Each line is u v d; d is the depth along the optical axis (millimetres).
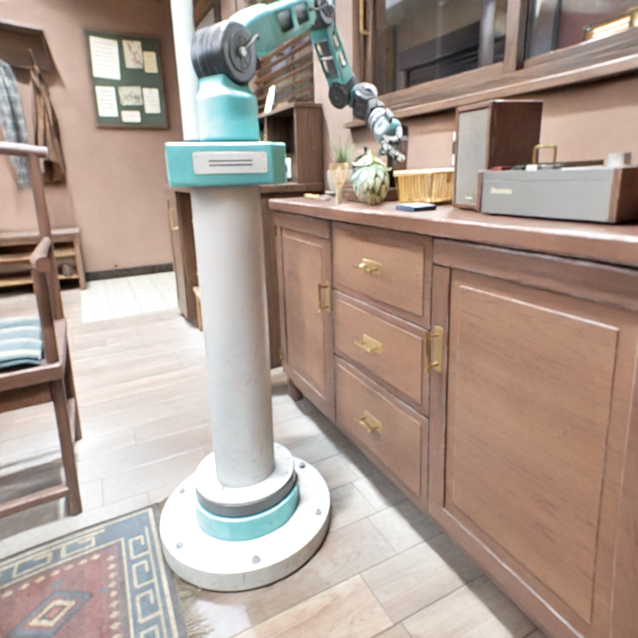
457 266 973
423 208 1141
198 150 1023
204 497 1228
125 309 3539
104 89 4265
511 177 922
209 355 1192
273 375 2303
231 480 1245
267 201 2204
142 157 4518
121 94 4332
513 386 890
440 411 1087
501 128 1032
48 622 1088
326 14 1306
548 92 1194
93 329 3105
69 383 1755
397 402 1244
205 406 2029
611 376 719
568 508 818
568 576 837
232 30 1040
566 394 791
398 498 1428
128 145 4444
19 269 4222
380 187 1351
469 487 1038
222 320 1146
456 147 1127
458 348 1011
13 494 1526
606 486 752
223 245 1104
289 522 1266
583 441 775
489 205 978
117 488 1526
